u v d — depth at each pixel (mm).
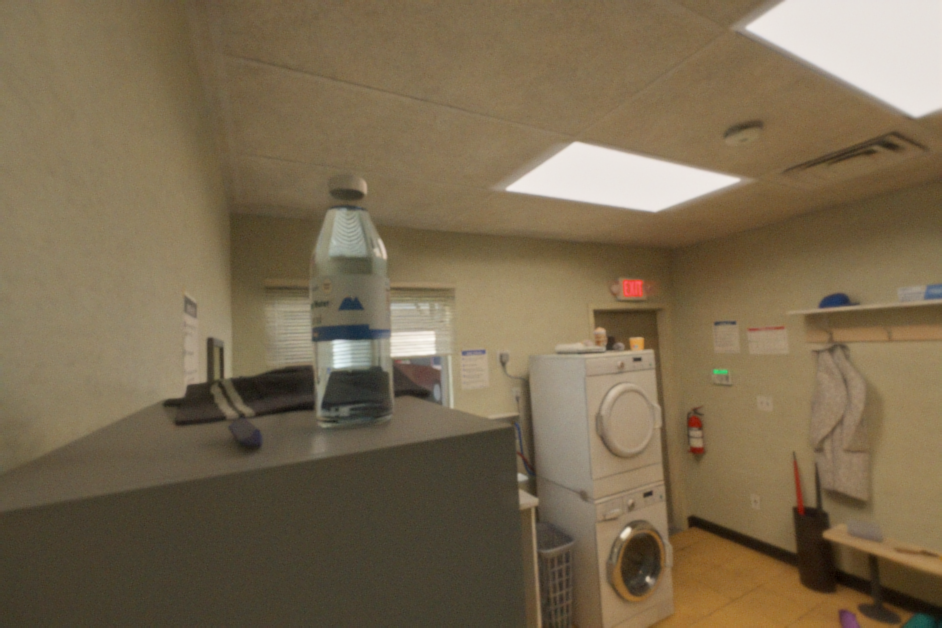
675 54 1193
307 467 235
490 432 290
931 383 2447
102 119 417
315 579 232
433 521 266
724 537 3561
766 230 3225
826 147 1878
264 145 1586
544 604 2524
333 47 1093
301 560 229
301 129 1487
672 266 3964
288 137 1537
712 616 2602
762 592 2811
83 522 190
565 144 1705
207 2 930
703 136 1706
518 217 2692
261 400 483
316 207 2299
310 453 250
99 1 416
